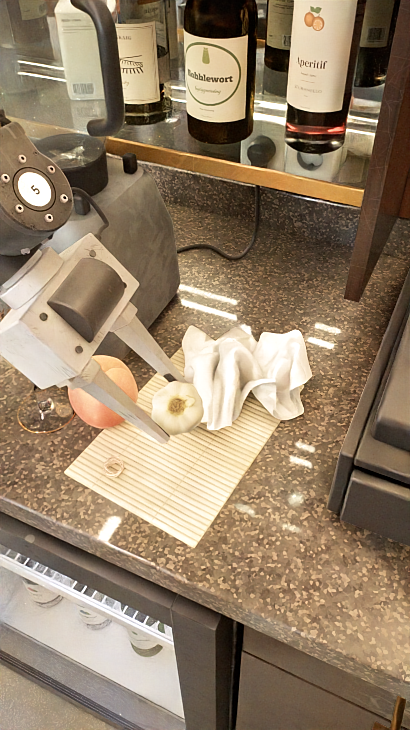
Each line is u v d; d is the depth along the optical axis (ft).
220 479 2.093
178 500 2.035
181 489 2.066
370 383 1.961
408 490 1.721
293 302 2.806
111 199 2.218
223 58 2.177
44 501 2.053
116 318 1.619
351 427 1.831
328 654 1.738
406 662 1.669
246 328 2.679
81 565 2.055
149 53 2.359
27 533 2.144
